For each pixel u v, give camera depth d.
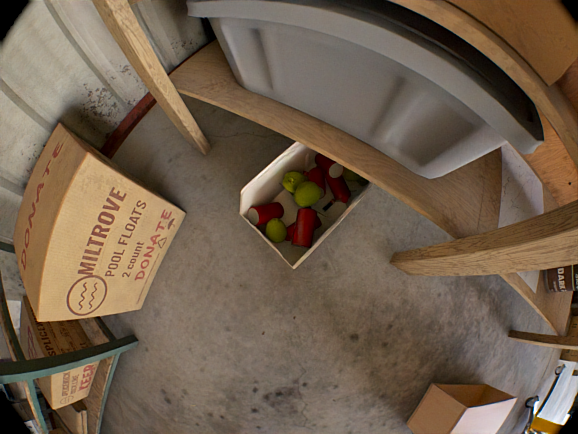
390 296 0.561
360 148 0.349
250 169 0.669
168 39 0.621
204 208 0.635
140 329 0.521
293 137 0.363
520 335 0.407
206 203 0.639
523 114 0.117
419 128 0.241
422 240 0.604
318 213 0.626
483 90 0.111
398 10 0.156
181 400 0.455
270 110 0.373
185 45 0.733
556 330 0.205
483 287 0.550
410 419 0.417
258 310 0.555
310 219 0.513
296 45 0.221
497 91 0.121
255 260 0.593
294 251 0.582
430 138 0.243
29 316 0.183
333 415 0.454
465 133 0.184
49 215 0.194
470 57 0.134
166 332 0.526
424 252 0.413
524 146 0.117
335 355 0.517
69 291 0.241
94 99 0.490
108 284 0.368
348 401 0.469
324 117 0.344
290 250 0.578
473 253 0.249
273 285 0.574
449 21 0.074
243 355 0.516
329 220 0.620
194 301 0.557
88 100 0.462
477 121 0.156
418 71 0.142
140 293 0.517
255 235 0.612
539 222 0.128
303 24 0.158
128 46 0.227
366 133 0.320
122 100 0.644
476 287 0.553
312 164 0.669
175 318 0.540
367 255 0.595
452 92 0.136
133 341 0.483
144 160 0.690
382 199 0.641
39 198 0.205
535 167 0.358
